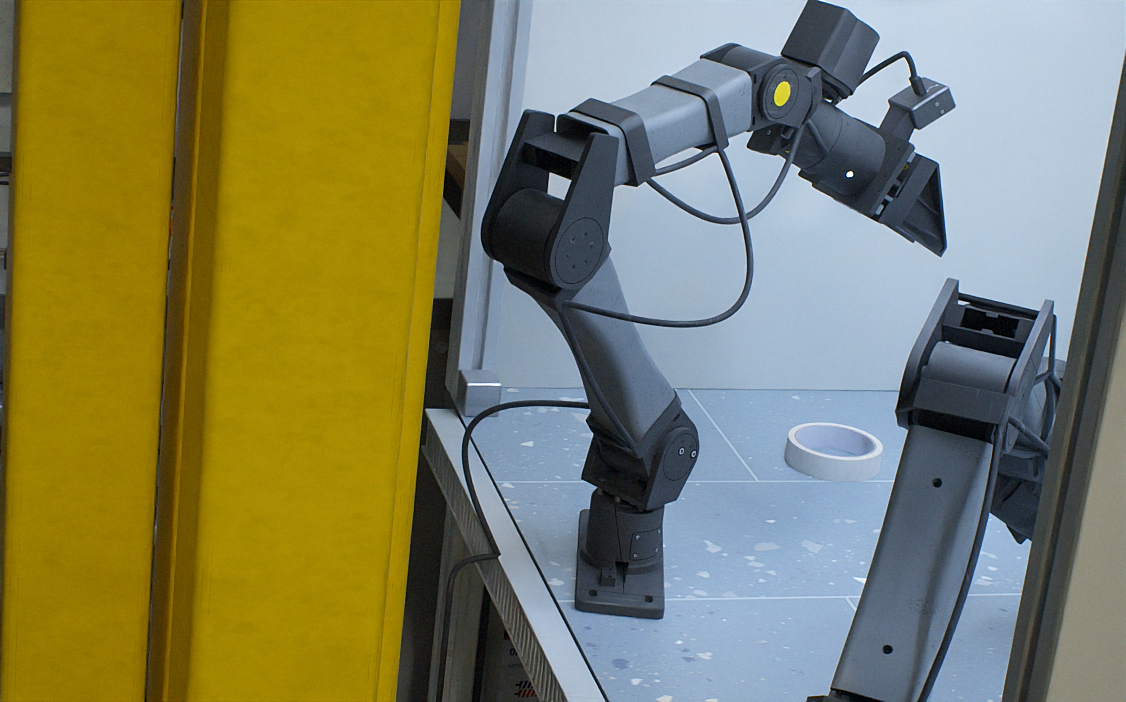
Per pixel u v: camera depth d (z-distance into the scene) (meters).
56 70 0.453
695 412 2.472
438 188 0.477
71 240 0.466
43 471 0.482
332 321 0.446
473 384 2.383
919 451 1.642
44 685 0.499
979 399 1.631
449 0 0.463
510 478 2.263
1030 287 2.588
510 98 2.326
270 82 0.427
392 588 0.506
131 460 0.486
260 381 0.447
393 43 0.430
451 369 2.443
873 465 2.352
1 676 0.498
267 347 0.445
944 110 2.123
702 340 2.516
